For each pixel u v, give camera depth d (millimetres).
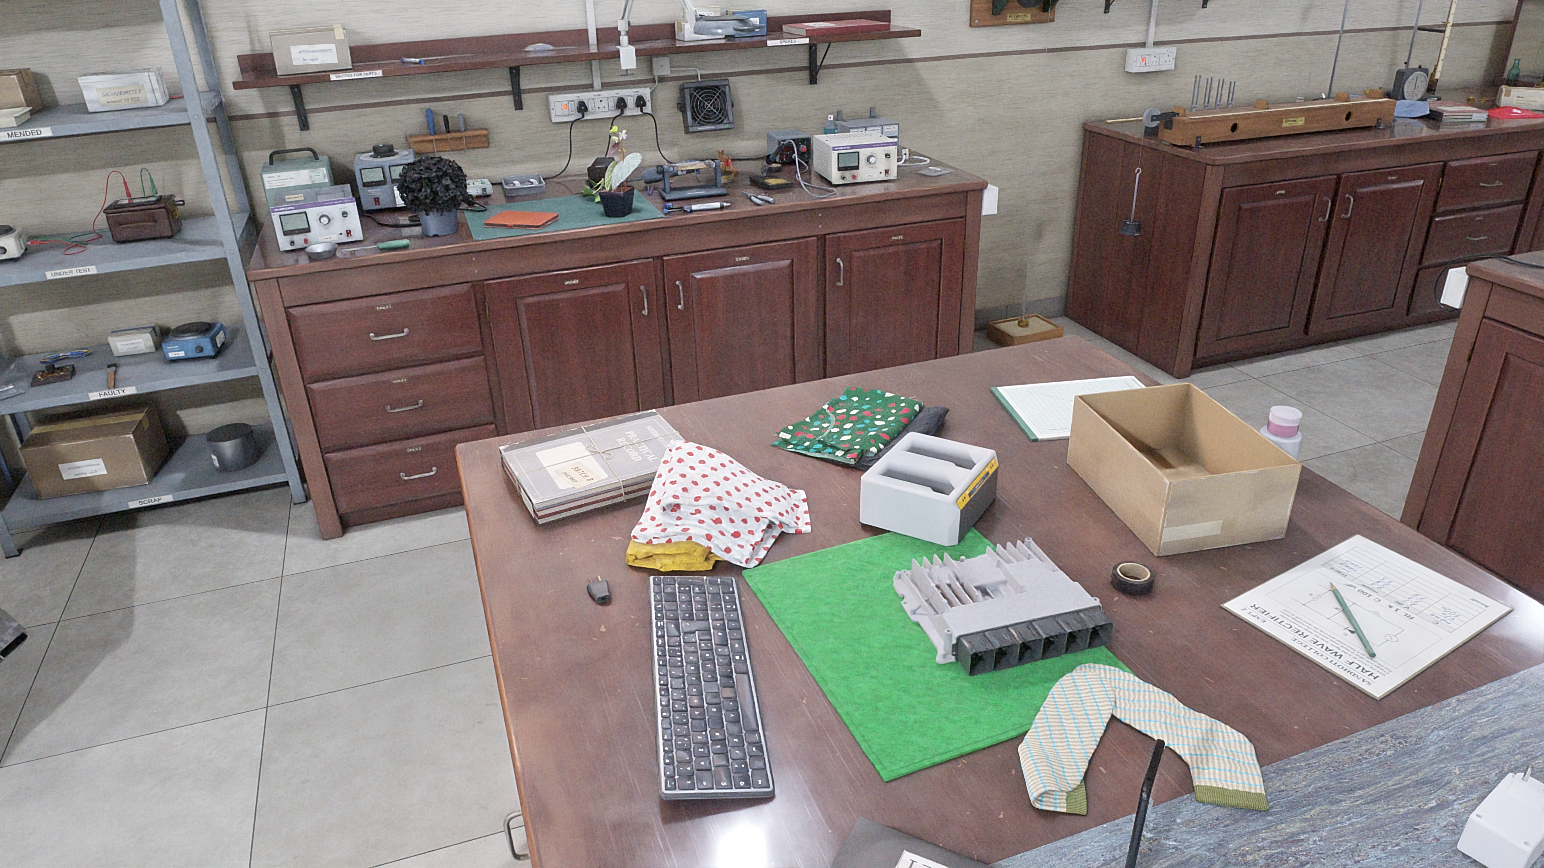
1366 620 1242
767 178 3426
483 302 3008
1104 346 4351
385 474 3108
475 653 2635
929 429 1690
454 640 2686
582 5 3425
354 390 2966
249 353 3219
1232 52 4395
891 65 3891
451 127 3448
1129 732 1091
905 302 3484
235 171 3265
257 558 3063
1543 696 1111
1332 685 1144
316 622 2770
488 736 2363
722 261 3191
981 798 1017
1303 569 1342
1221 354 4127
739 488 1462
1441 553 1368
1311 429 3613
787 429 1733
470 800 2189
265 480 3283
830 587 1339
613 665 1217
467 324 2998
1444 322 4498
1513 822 902
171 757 2320
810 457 1669
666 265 3133
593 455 1614
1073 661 1192
